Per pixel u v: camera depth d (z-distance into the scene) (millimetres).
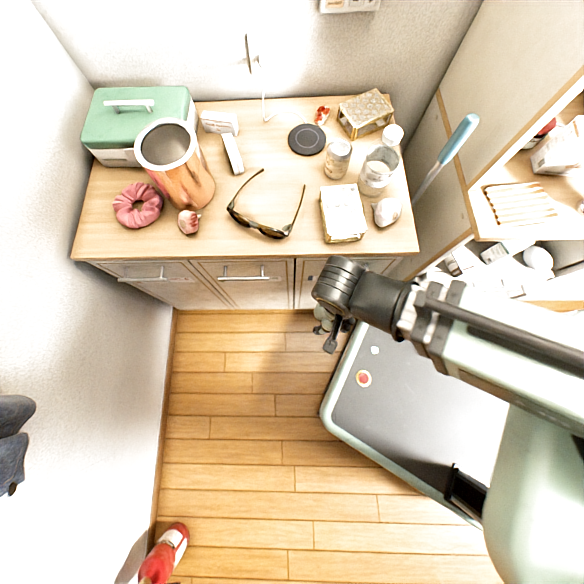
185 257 781
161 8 723
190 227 759
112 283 1009
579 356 316
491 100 675
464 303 408
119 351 1038
